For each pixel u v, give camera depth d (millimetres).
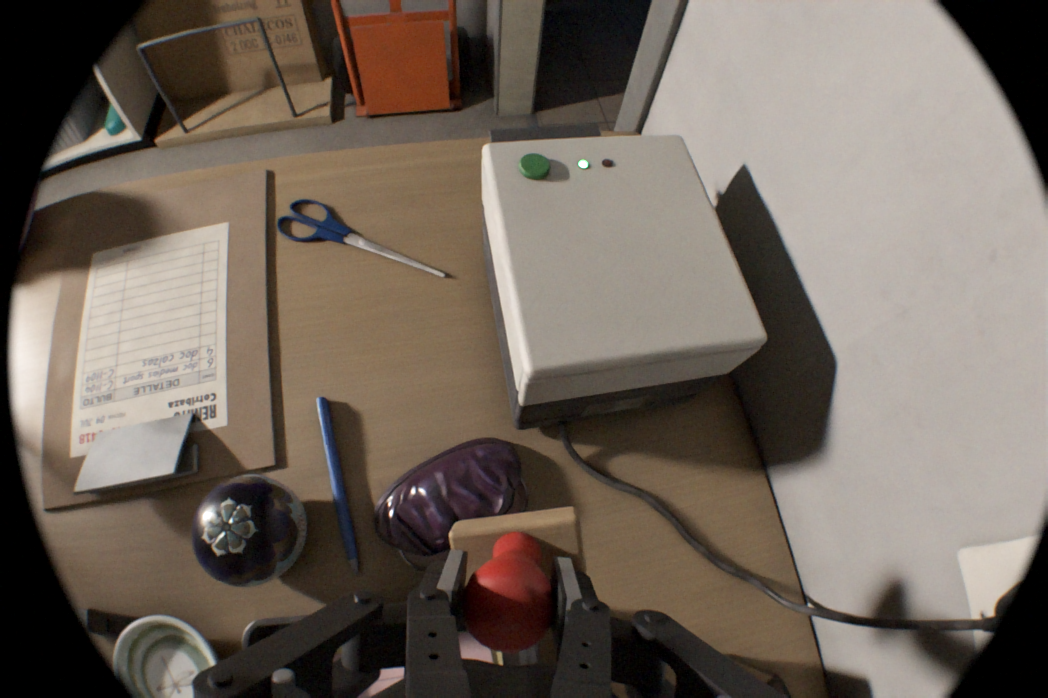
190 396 360
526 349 261
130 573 305
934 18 182
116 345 368
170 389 360
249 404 364
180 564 314
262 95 1527
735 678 103
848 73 249
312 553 330
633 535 360
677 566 354
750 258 377
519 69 1479
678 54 429
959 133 190
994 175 177
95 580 297
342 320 405
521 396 292
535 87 1557
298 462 354
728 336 277
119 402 350
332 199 456
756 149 347
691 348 272
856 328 279
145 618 276
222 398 363
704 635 335
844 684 310
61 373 352
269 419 361
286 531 289
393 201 462
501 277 307
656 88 485
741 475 388
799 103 293
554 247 289
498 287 337
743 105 351
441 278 432
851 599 303
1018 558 173
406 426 375
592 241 294
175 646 284
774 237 344
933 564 235
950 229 207
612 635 130
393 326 408
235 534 271
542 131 447
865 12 224
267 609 311
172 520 325
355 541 337
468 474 346
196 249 413
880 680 273
